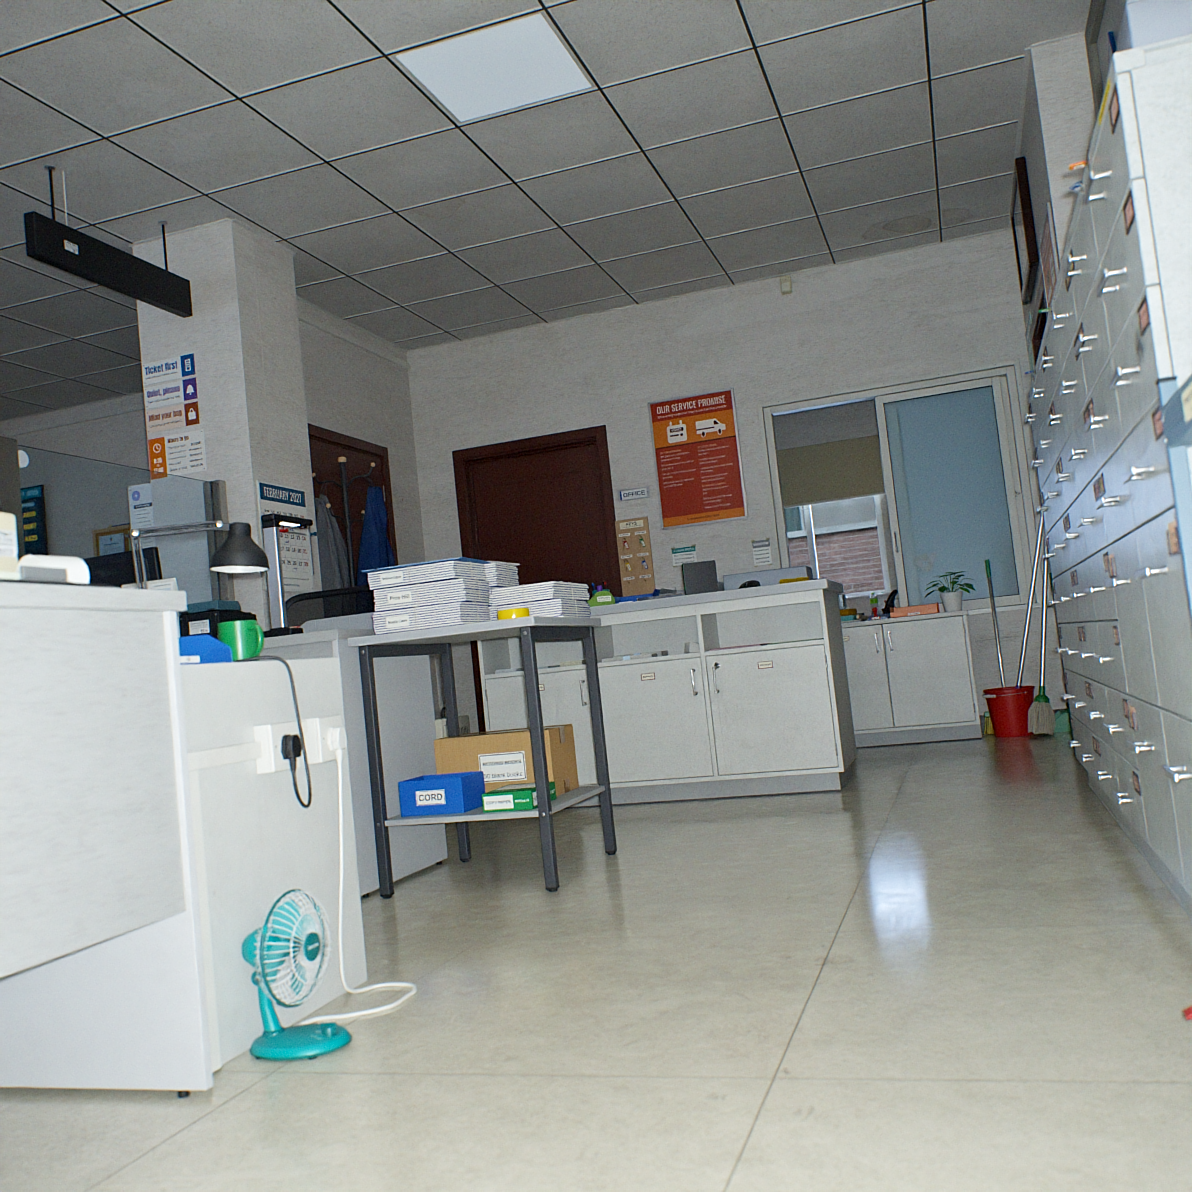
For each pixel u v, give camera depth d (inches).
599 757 141.30
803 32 162.75
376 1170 55.25
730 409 270.10
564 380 283.86
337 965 87.87
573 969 88.57
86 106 162.75
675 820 164.71
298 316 247.36
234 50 152.66
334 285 244.19
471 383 291.75
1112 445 85.30
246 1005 76.92
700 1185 50.16
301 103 168.06
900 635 242.86
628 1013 75.95
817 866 119.56
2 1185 58.15
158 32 146.87
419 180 197.71
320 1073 70.32
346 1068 70.75
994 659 250.18
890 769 200.33
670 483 274.03
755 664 181.33
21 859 57.61
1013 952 80.80
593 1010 77.43
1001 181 225.16
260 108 168.25
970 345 254.08
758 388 268.60
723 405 270.66
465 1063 69.39
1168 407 58.66
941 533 256.25
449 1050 72.16
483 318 276.98
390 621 131.47
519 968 90.57
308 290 245.54
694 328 273.95
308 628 145.23
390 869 127.39
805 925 94.86
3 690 57.81
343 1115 62.92
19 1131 65.68
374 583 132.62
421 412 295.89
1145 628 80.59
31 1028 72.05
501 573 140.53
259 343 209.45
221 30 147.85
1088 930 84.45
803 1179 49.72
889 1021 69.00
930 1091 57.82
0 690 57.64
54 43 146.87
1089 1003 68.50
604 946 94.83
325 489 251.20
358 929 91.33
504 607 134.51
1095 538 103.24
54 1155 61.47
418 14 148.84
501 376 289.22
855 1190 48.23
